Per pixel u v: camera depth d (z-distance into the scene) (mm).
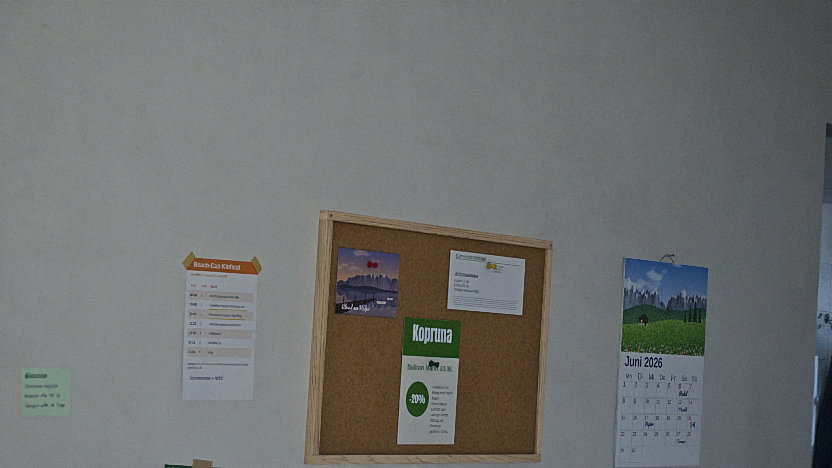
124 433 2726
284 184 2970
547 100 3486
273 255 2952
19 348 2585
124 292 2725
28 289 2596
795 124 4171
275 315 2956
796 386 4181
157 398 2773
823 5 4263
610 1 3635
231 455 2887
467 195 3312
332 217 3026
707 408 3905
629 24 3684
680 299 3815
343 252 3053
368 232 3100
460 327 3278
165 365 2785
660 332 3761
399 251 3158
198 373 2830
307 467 3012
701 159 3883
